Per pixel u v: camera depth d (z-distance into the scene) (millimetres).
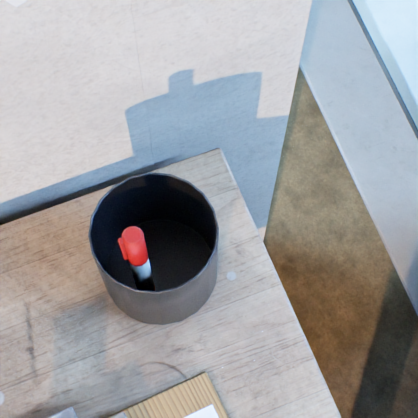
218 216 709
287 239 1696
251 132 784
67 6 509
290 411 661
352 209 1715
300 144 1758
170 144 742
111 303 687
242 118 748
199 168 722
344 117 1522
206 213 631
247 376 669
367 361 1622
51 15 511
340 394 1603
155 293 587
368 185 1482
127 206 656
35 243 702
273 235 1698
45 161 683
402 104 1053
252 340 677
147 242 699
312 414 660
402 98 1018
